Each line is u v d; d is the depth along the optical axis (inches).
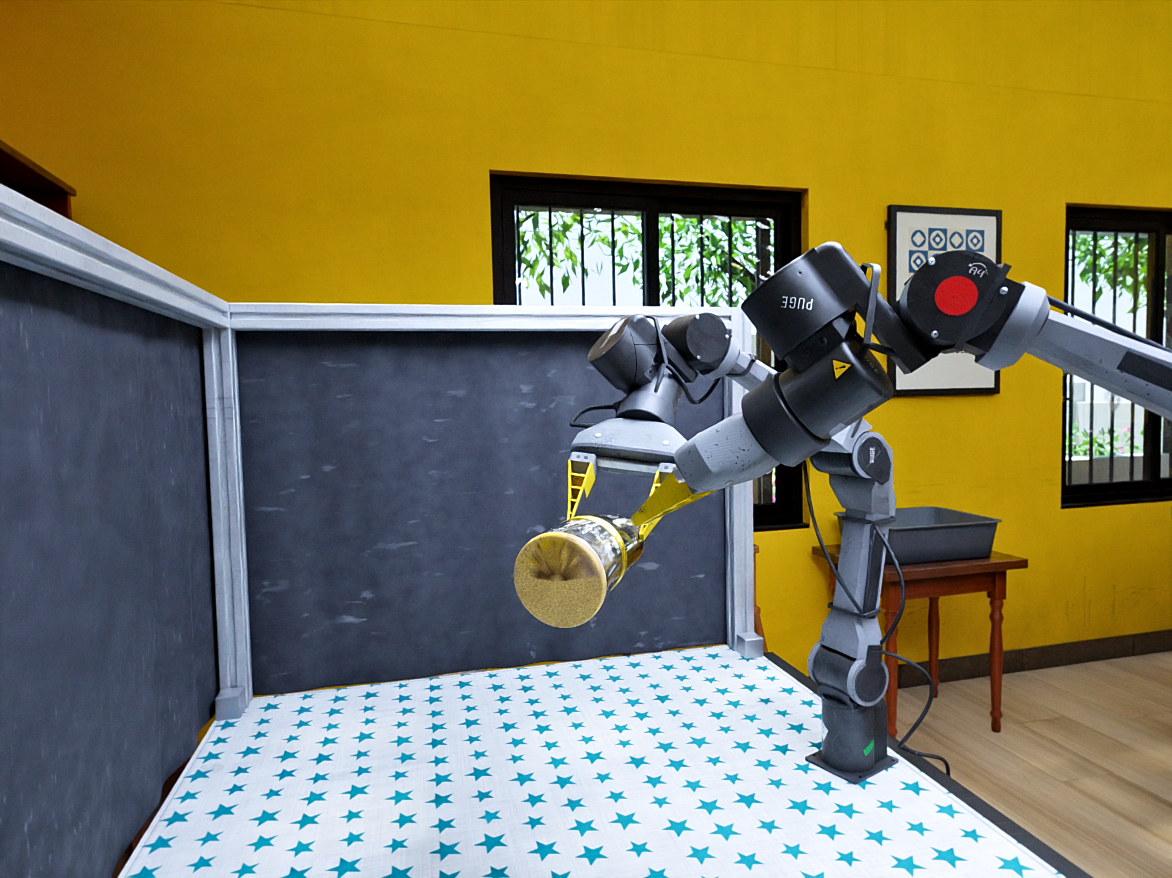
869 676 36.21
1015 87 117.37
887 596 96.03
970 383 116.90
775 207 111.14
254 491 47.66
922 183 113.76
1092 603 126.58
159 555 37.63
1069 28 119.52
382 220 93.17
